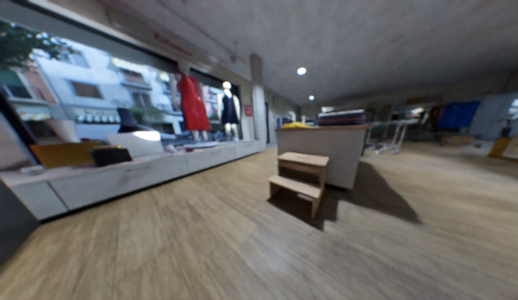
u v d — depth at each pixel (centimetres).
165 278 43.8
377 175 127.7
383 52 222.4
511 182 103.3
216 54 210.9
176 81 154.8
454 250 49.8
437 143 319.4
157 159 114.0
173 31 160.0
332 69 280.7
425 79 364.7
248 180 126.7
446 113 282.1
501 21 162.7
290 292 38.8
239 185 115.9
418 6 137.9
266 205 83.8
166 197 98.9
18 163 95.5
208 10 133.9
